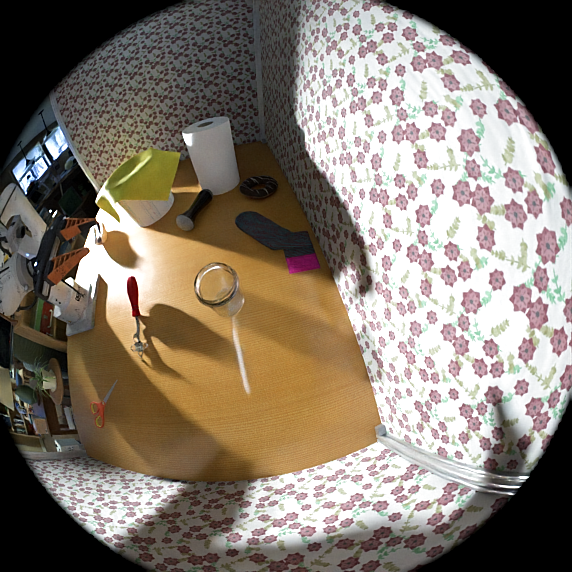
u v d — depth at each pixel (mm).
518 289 58
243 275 435
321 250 462
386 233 212
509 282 66
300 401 332
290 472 270
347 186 262
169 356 361
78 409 268
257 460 281
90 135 302
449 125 66
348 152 222
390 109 112
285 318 397
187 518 114
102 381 321
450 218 112
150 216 483
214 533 90
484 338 95
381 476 169
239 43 235
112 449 244
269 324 392
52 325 526
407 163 135
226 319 396
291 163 482
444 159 91
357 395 333
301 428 310
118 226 527
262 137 687
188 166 648
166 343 372
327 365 359
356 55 85
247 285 426
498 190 55
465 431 99
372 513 97
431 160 105
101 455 223
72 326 357
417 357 195
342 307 405
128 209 418
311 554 52
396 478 147
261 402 331
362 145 186
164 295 417
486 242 82
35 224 145
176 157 402
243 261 450
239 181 578
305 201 474
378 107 124
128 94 258
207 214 517
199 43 183
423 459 142
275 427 311
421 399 186
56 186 957
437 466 110
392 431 261
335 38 78
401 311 219
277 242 460
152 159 361
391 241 207
